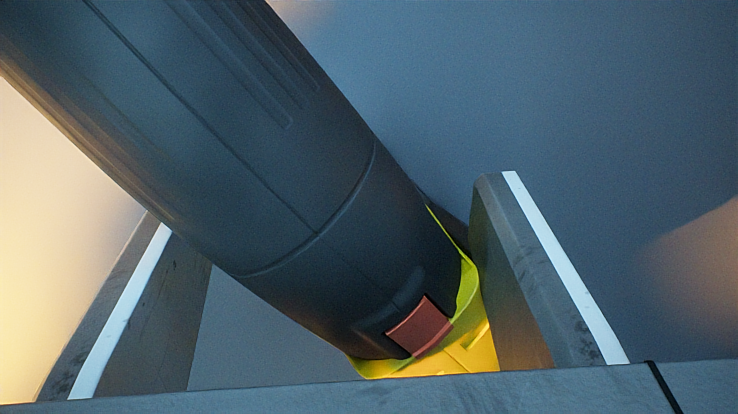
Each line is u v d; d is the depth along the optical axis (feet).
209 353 0.688
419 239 0.323
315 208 0.264
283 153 0.249
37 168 0.622
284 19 0.636
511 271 0.291
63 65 0.224
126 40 0.221
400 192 0.310
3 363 0.652
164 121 0.230
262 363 0.701
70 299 0.651
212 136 0.236
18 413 0.173
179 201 0.252
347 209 0.275
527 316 0.267
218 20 0.235
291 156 0.251
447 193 0.701
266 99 0.244
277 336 0.698
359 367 0.388
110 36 0.219
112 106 0.229
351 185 0.275
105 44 0.220
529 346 0.267
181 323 0.328
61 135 0.620
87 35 0.219
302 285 0.289
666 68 0.719
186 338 0.336
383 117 0.672
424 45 0.665
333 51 0.650
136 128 0.232
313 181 0.260
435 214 0.534
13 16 0.218
